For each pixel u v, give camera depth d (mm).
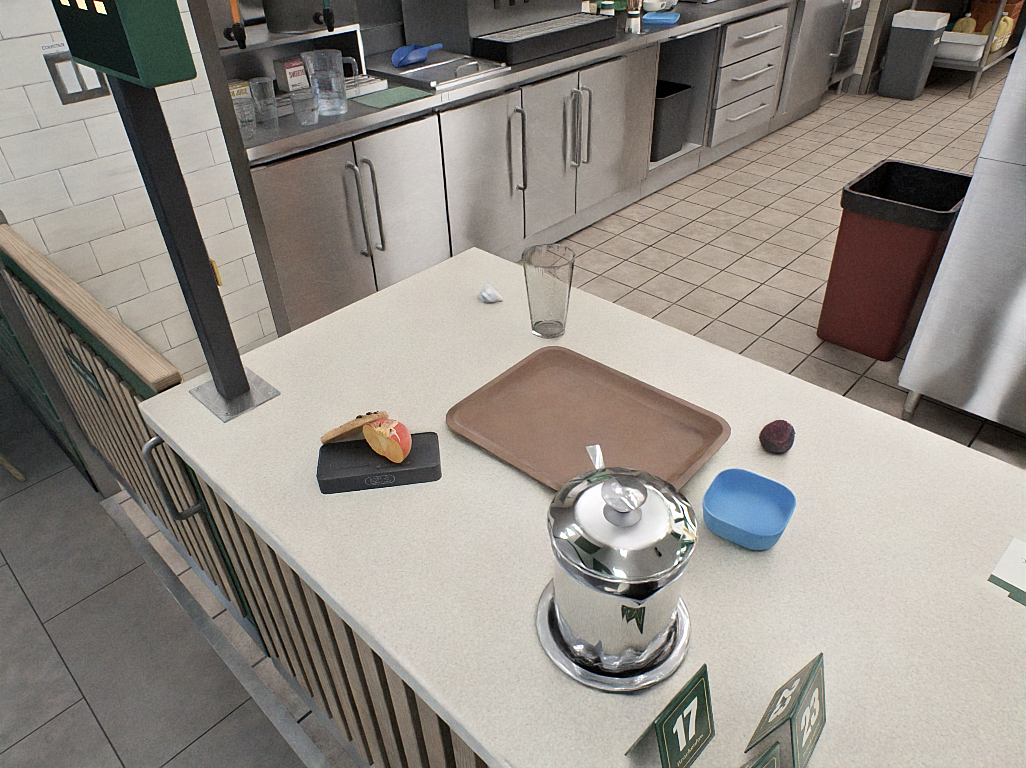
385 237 2705
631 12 3380
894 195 2735
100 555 2048
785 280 3230
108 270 1965
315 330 1279
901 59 5371
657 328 1244
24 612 1896
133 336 1255
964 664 713
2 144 1678
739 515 878
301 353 1219
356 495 936
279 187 2301
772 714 641
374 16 3171
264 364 1195
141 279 2041
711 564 825
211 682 1712
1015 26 6303
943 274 2073
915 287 2477
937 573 803
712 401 1072
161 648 1792
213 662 1755
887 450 971
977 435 2336
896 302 2537
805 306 3038
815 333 2865
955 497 896
